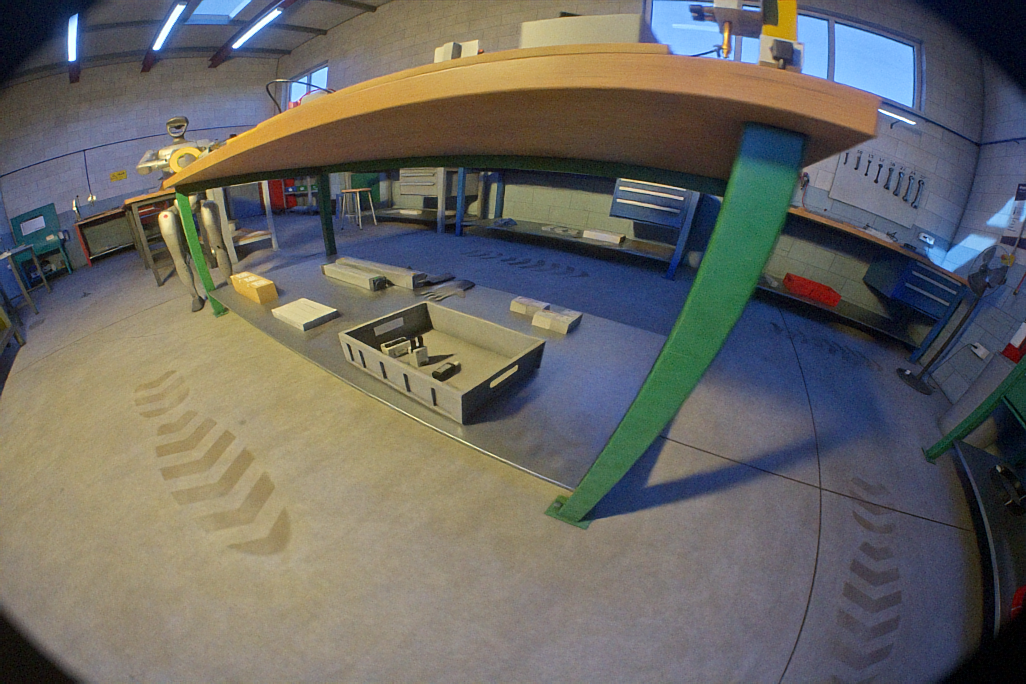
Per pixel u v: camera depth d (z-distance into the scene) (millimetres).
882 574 352
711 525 609
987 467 412
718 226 219
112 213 2461
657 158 536
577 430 695
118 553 316
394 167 1201
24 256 1501
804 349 1457
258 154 481
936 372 1253
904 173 1152
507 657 338
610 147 486
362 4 1744
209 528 479
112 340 1069
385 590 451
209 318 1332
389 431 845
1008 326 633
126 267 2307
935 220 1189
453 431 671
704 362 293
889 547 420
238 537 483
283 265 2090
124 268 2278
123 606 202
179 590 312
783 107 110
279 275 1465
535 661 330
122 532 371
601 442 666
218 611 305
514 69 169
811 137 138
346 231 3182
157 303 1473
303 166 1226
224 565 410
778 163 162
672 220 1997
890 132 1013
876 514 537
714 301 256
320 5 1557
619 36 131
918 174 1072
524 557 551
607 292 1883
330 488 657
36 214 1529
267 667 224
